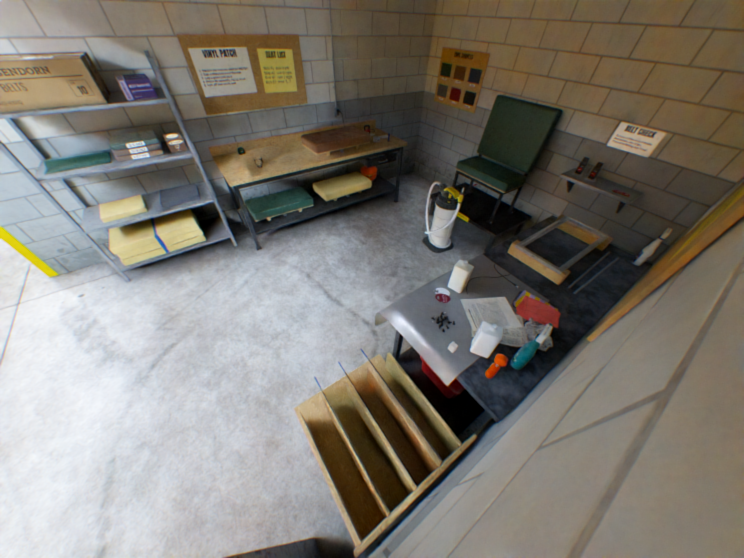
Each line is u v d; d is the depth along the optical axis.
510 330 1.376
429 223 3.586
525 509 0.210
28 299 2.459
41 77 1.660
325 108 3.220
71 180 2.332
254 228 3.003
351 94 3.298
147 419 1.785
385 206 3.861
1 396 1.851
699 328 0.236
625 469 0.152
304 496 1.531
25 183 2.183
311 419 1.416
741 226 0.460
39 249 2.482
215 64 2.404
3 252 2.901
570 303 1.524
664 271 0.618
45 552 1.333
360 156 3.118
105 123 2.244
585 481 0.174
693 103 1.950
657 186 2.282
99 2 1.871
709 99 1.884
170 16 2.097
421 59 3.552
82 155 2.143
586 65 2.346
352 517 1.145
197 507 1.479
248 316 2.410
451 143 3.853
